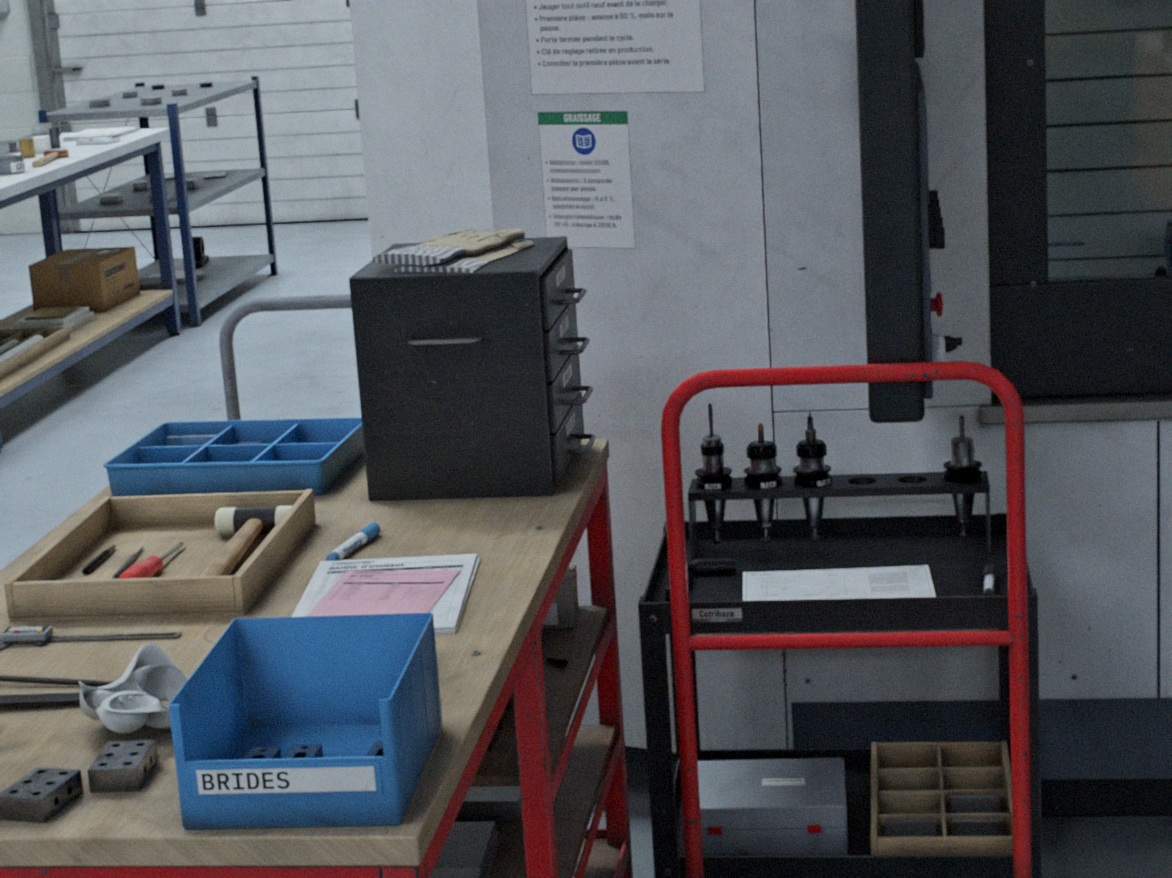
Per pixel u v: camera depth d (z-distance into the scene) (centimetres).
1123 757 387.0
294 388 808.8
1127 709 384.7
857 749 385.8
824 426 379.8
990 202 370.3
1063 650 384.0
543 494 314.0
